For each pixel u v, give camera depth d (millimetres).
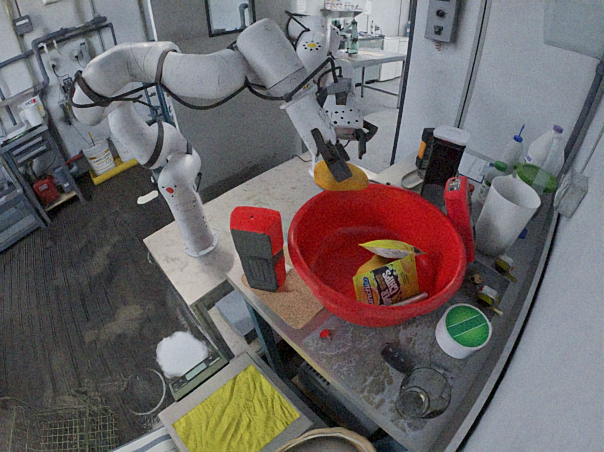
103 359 1314
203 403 762
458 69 1177
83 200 2357
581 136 903
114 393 1186
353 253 741
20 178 1767
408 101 1485
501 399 360
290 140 2324
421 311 473
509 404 318
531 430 216
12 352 1239
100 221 2171
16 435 895
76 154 2582
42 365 1222
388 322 550
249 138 2025
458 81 1213
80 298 1596
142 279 1734
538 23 791
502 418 306
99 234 2051
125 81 448
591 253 342
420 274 695
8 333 1329
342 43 3853
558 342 297
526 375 332
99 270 1778
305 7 3617
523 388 312
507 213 624
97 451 956
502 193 720
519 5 800
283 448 520
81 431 1009
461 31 1053
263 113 1985
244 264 599
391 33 5260
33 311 1483
